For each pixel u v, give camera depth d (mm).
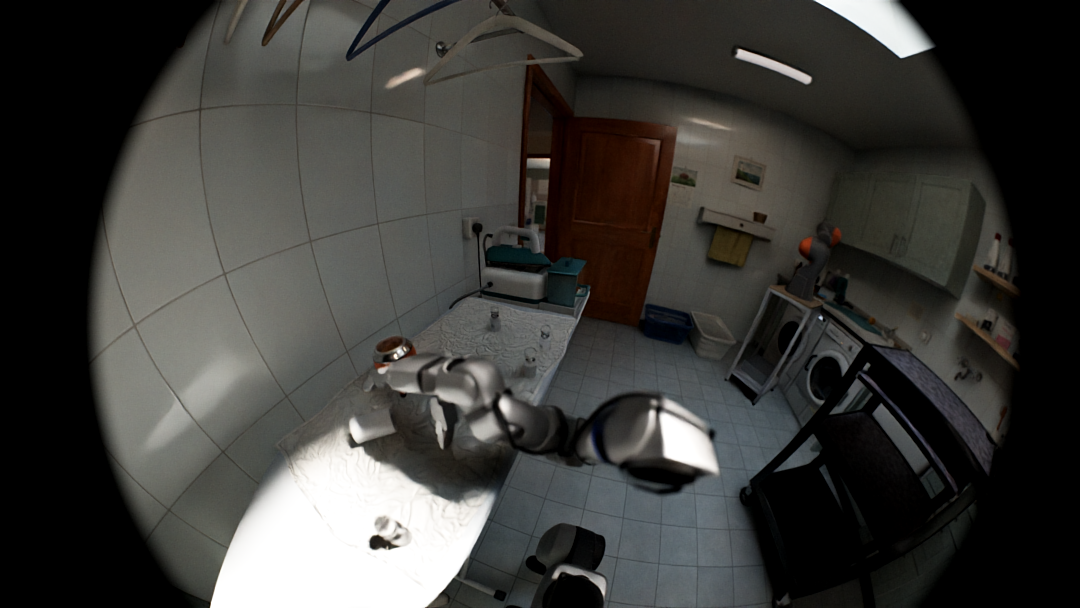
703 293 2392
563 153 1987
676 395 1703
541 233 7572
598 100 1778
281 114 199
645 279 2311
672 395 1703
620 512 969
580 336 2354
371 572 162
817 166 1345
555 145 1967
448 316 720
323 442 297
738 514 878
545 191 9144
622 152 1811
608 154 1854
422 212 682
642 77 1532
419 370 257
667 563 729
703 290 2377
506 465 340
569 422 333
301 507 194
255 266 260
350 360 533
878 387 386
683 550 772
